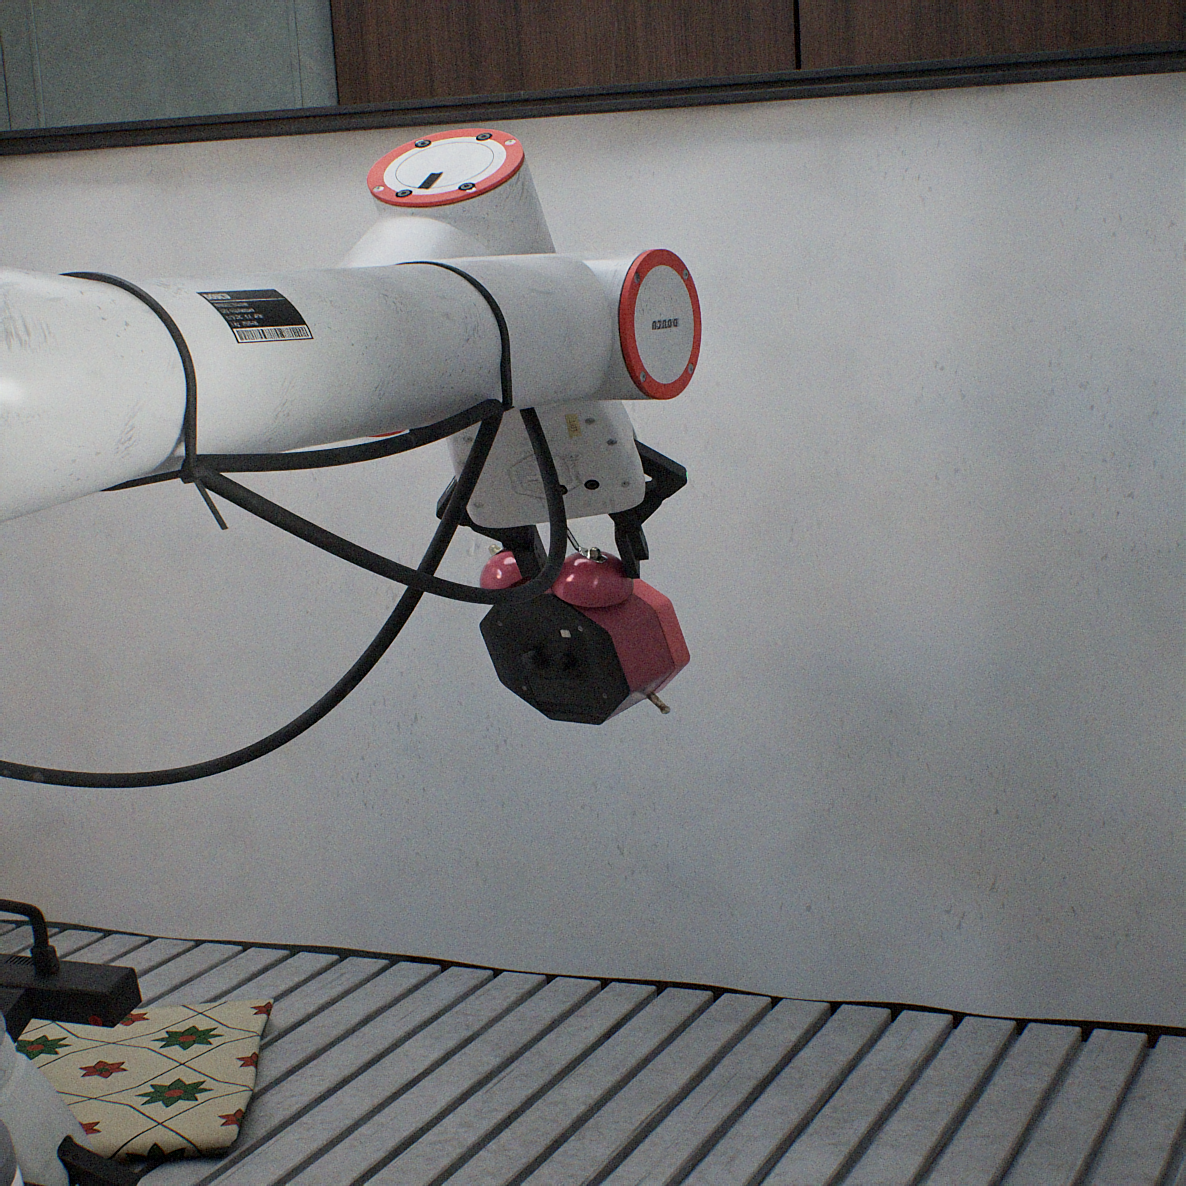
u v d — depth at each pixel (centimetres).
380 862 167.1
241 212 159.5
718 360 146.9
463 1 204.4
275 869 171.0
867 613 147.3
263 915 172.2
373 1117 138.0
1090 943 146.5
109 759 173.9
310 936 171.4
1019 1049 142.9
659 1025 150.2
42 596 173.6
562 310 91.0
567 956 161.4
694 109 143.9
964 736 145.8
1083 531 140.8
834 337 143.9
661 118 145.0
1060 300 138.1
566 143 148.4
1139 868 144.3
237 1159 131.6
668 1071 141.7
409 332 80.3
